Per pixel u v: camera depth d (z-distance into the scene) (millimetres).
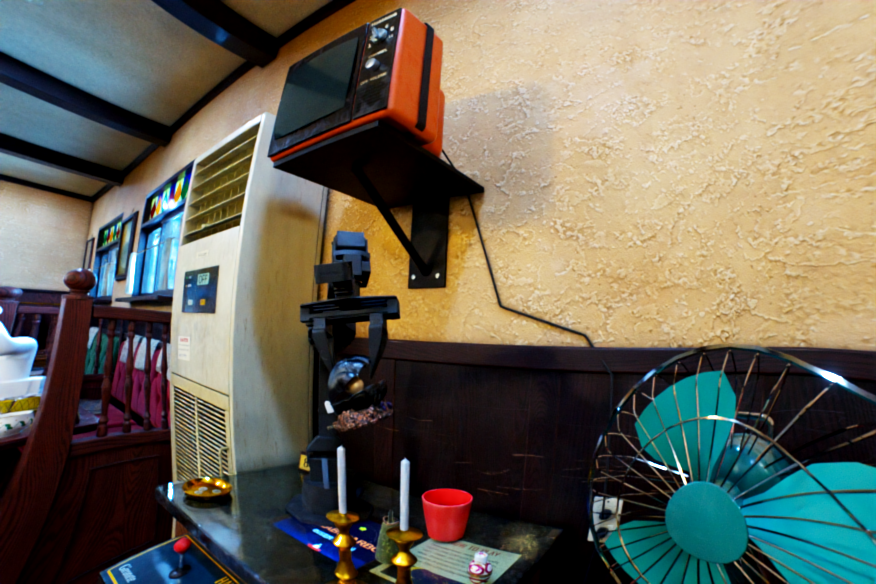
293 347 1268
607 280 887
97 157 3189
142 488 1289
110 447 1204
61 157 3147
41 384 1641
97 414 2052
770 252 686
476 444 1004
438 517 771
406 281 1181
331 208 1393
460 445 1028
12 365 1586
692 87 793
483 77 1119
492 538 807
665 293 813
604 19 924
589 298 905
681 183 806
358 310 615
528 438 932
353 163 898
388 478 1134
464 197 1109
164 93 2250
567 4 988
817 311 631
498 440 975
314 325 608
